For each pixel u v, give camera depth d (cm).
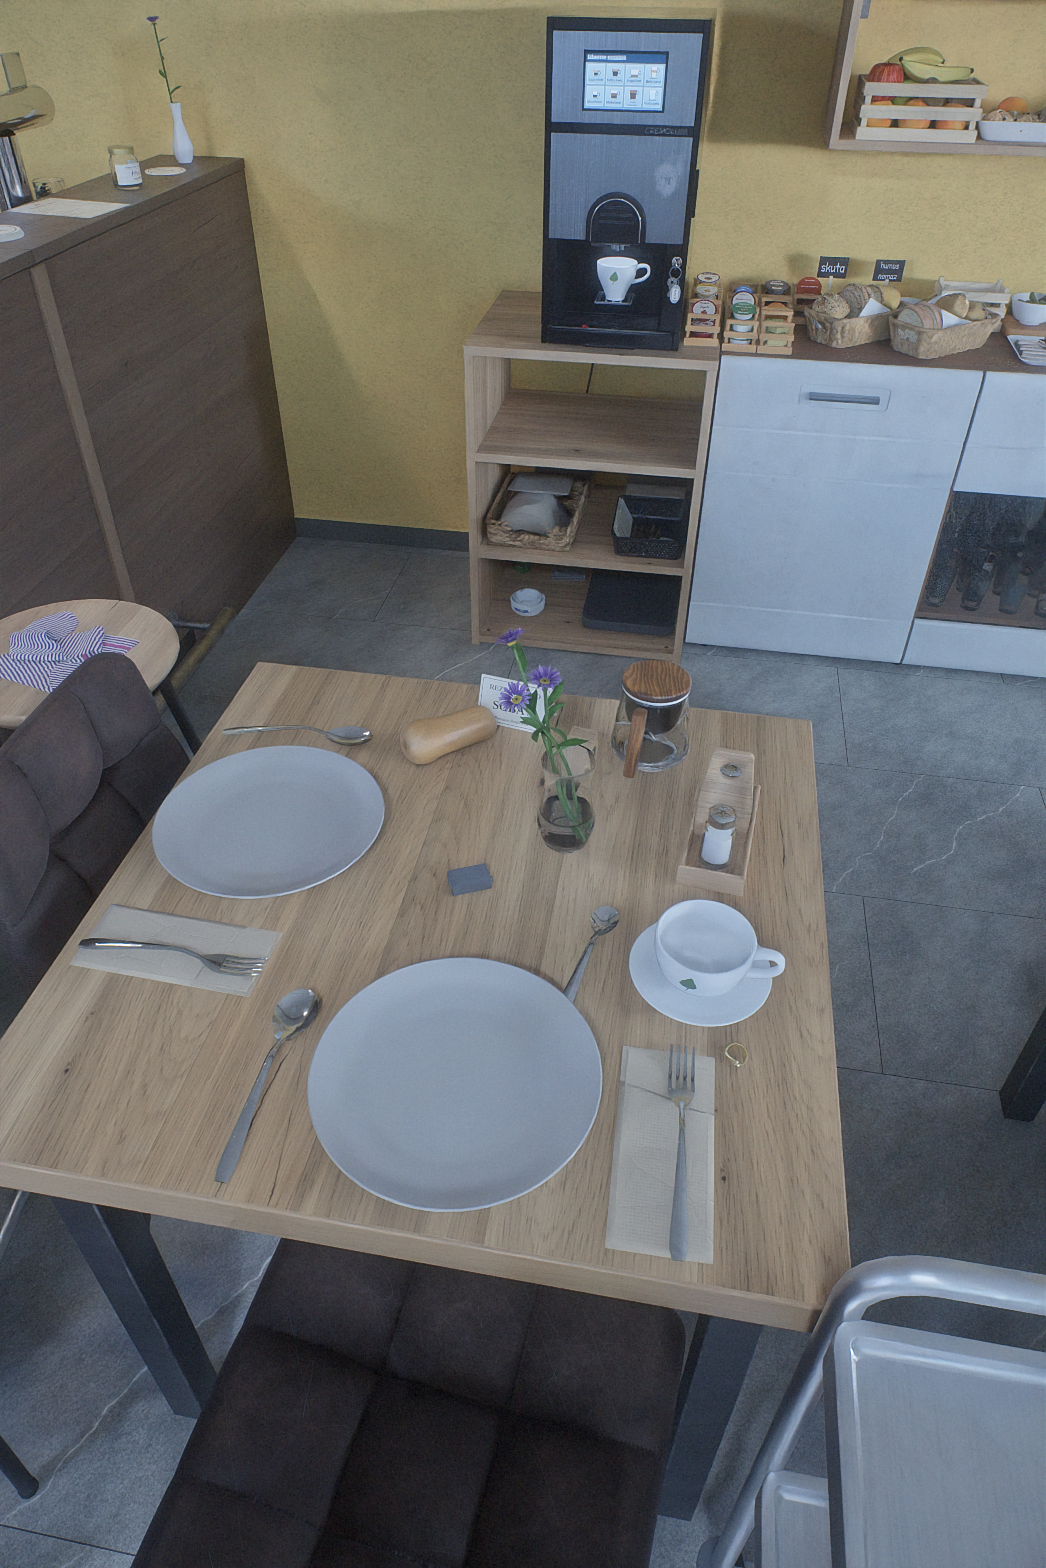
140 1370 145.1
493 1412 101.8
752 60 242.5
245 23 255.4
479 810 125.0
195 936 108.6
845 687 278.3
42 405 203.0
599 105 206.6
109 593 235.0
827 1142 90.9
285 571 326.5
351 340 300.9
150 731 135.9
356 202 277.0
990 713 269.5
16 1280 154.6
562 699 143.2
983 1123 176.3
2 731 202.6
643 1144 90.3
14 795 108.2
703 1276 81.7
